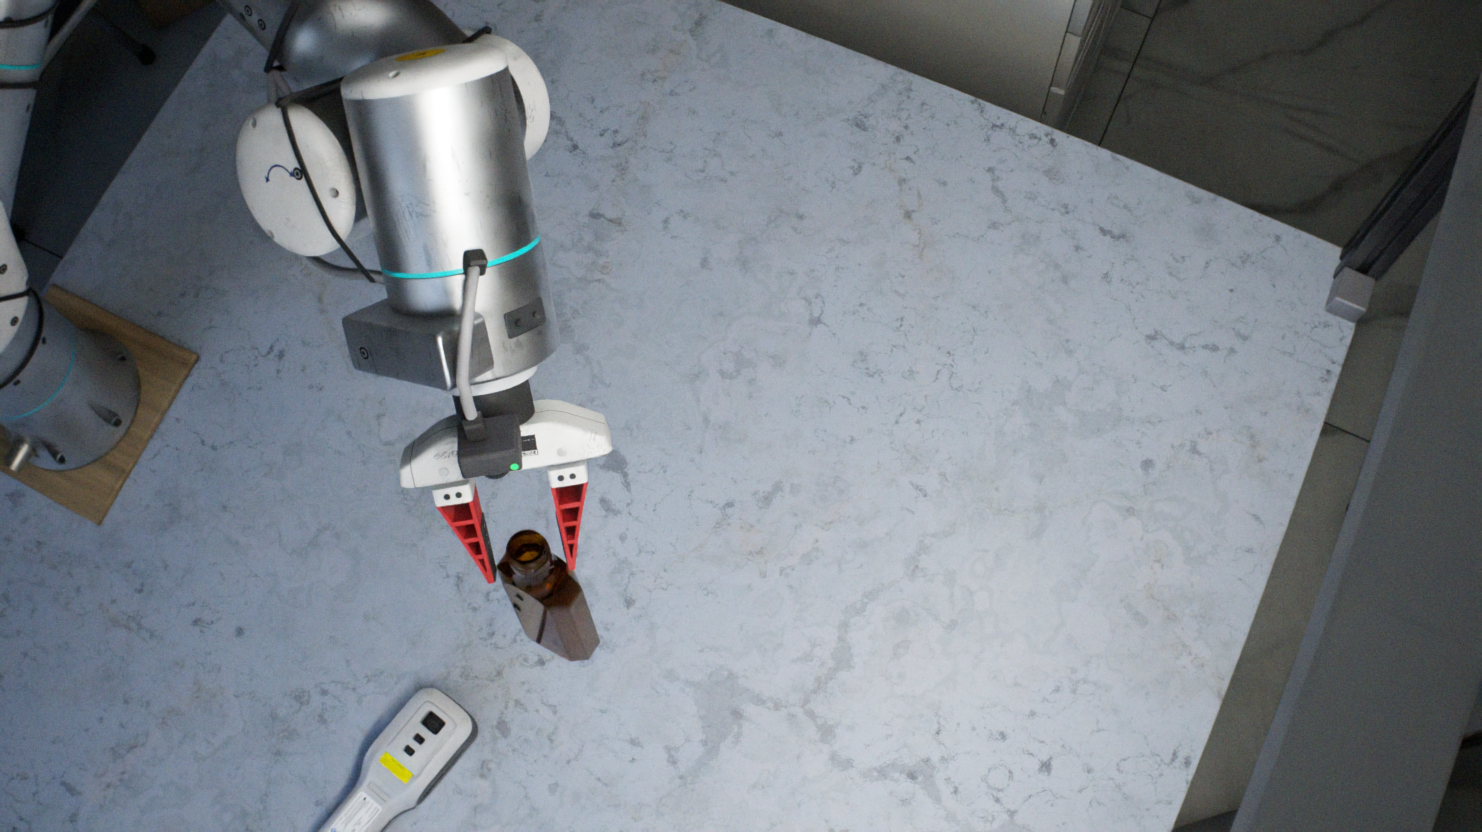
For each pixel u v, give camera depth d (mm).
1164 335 1434
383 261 828
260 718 1333
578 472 907
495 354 835
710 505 1390
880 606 1354
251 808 1305
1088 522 1374
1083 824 1282
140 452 1418
